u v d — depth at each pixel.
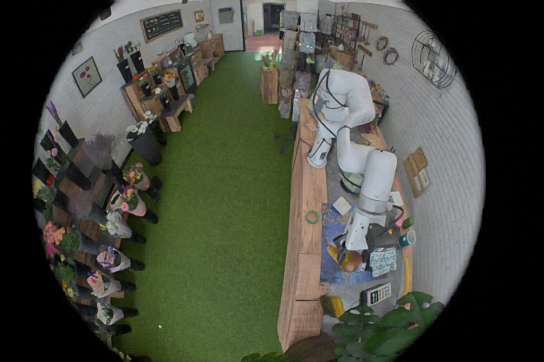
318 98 1.168
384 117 2.025
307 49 1.059
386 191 0.290
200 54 3.081
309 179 0.954
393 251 0.643
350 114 0.390
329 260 0.703
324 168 0.992
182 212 1.824
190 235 1.686
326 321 0.533
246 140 2.394
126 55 1.606
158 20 1.848
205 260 1.535
